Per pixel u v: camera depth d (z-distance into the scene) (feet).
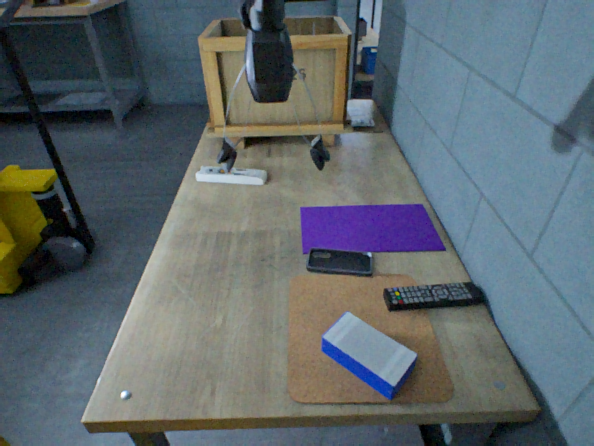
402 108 4.419
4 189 5.078
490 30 2.454
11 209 5.359
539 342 2.041
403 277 2.809
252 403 2.079
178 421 2.023
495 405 2.045
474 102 2.691
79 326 5.068
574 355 1.787
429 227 3.275
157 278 2.864
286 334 2.437
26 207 5.662
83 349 4.780
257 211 3.544
